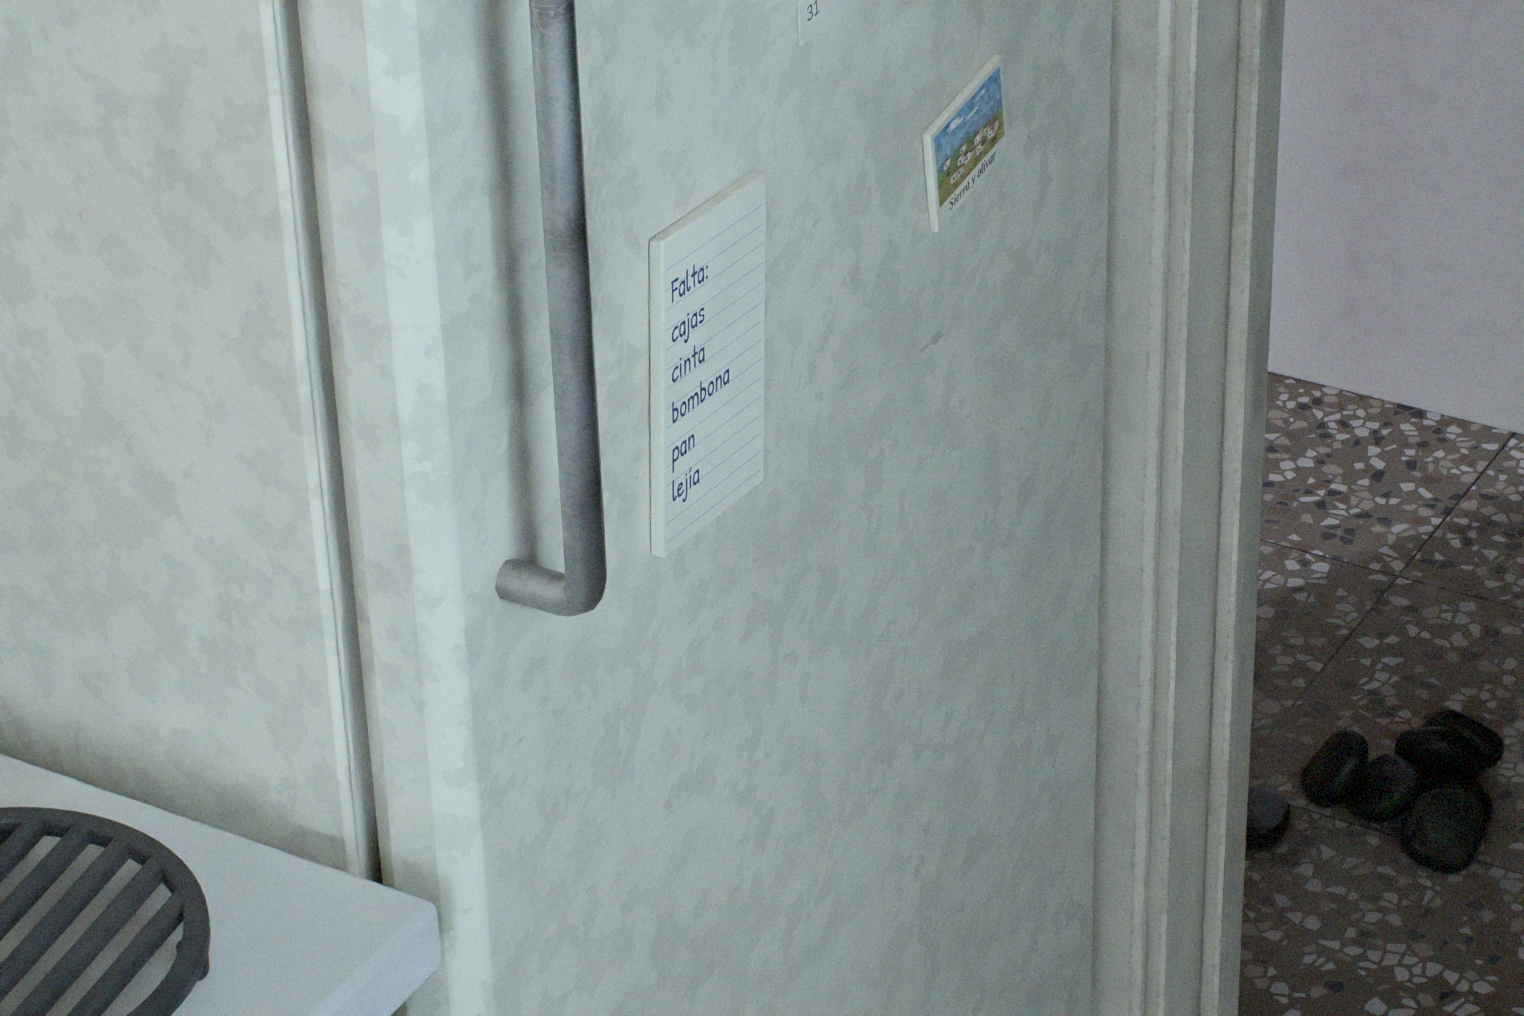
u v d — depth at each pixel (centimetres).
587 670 147.7
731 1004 166.2
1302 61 332.7
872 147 157.6
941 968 185.6
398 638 139.2
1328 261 340.9
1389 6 326.0
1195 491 193.4
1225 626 200.0
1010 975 193.6
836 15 151.7
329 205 131.0
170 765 148.8
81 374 140.9
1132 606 194.9
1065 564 186.5
